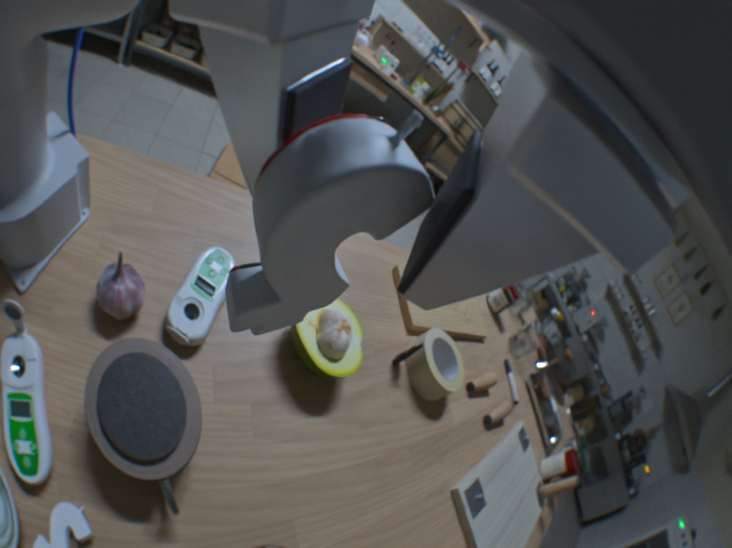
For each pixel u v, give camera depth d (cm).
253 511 19.4
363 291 50.3
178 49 136.2
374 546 24.3
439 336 50.3
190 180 34.9
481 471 41.8
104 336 17.5
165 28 129.6
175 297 24.1
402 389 43.6
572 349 296.0
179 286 27.0
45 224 12.5
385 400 40.0
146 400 14.2
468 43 251.3
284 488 23.1
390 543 25.7
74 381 12.8
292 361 33.2
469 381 56.1
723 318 159.3
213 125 161.7
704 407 144.1
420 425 41.6
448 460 40.8
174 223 30.0
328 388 34.6
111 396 12.1
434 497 34.4
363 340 43.9
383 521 27.4
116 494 10.8
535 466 54.8
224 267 30.7
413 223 300.2
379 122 5.0
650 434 195.4
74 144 15.5
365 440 33.6
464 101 311.9
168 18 132.3
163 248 27.3
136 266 23.6
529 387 78.3
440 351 52.4
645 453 205.4
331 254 6.2
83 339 15.3
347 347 32.4
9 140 5.7
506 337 87.8
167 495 12.0
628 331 279.1
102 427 10.6
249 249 37.4
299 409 30.1
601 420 275.5
